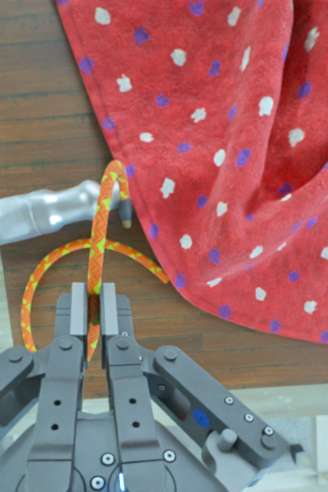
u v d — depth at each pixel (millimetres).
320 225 246
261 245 215
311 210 213
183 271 251
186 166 220
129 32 225
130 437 106
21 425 282
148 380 139
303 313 259
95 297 159
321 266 252
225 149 217
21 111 237
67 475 94
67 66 232
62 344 132
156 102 231
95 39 226
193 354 269
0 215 225
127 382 119
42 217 226
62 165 243
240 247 214
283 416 279
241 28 214
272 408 278
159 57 227
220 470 115
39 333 266
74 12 223
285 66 218
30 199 224
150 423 109
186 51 227
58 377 124
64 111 237
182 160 220
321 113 202
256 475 115
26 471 93
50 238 253
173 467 107
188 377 129
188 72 229
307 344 267
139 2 222
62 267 257
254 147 199
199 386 127
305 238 248
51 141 241
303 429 1170
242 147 201
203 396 124
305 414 278
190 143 224
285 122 211
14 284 259
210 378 130
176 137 227
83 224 251
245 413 121
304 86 207
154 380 138
